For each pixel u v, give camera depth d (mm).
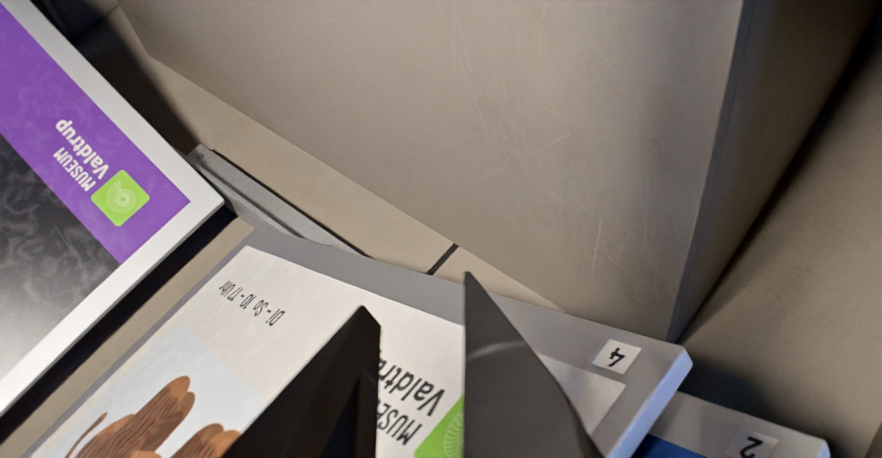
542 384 114
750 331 635
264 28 689
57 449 583
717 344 634
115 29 1140
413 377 395
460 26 468
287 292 573
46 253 711
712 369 620
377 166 745
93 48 1118
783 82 479
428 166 659
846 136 751
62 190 734
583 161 483
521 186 567
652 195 456
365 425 158
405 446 353
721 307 655
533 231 608
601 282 589
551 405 108
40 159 737
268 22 673
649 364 308
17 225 711
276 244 671
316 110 750
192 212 764
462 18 460
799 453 277
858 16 697
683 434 318
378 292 492
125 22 1147
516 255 666
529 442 103
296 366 473
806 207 705
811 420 573
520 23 424
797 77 522
